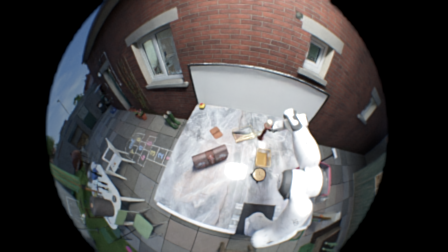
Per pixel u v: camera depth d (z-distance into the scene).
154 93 1.843
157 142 2.070
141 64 1.265
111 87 1.955
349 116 0.663
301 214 0.142
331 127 1.123
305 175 0.217
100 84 1.742
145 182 1.521
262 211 0.546
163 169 1.702
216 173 0.812
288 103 0.900
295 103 0.858
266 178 0.741
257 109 1.134
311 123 1.325
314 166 0.210
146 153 1.911
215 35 0.771
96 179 0.738
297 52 0.615
